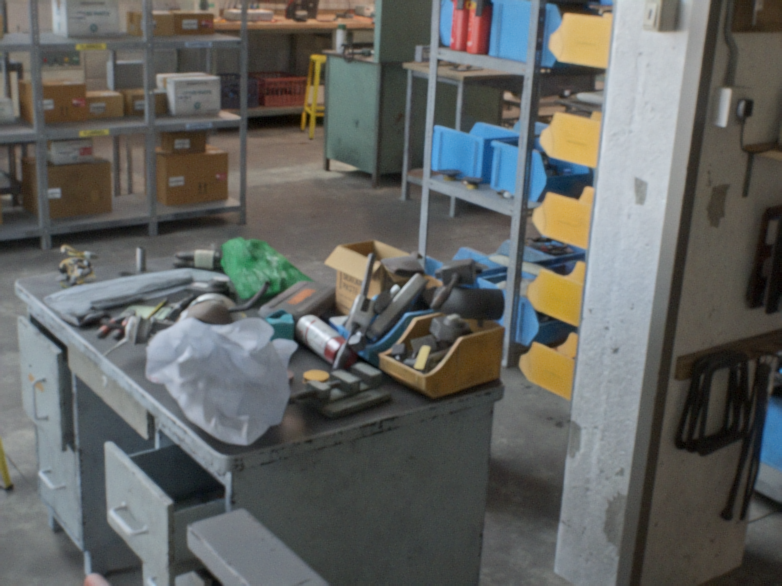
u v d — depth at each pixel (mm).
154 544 2075
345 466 2198
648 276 2606
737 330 2775
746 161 2591
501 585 2968
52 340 2939
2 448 3292
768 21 2459
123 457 2162
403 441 2274
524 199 4243
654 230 2569
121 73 6283
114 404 2439
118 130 5751
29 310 2901
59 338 2731
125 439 2817
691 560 2956
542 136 2852
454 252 6031
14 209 5986
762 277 2705
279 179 7540
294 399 2151
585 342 2810
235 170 7745
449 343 2375
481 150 4585
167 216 6064
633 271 2637
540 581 2995
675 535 2880
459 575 2503
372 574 2333
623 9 2543
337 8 10082
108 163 5941
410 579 2409
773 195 2698
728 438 2730
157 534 2055
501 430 3895
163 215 6047
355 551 2283
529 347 4509
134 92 6115
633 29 2530
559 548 3011
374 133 7294
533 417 4014
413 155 7505
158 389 2265
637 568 2802
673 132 2480
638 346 2664
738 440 2759
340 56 7449
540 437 3856
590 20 2657
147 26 5679
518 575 3018
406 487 2319
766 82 2547
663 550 2863
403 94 7306
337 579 2276
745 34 2458
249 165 7926
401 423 2221
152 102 5816
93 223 5817
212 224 6342
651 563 2843
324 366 2427
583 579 2950
